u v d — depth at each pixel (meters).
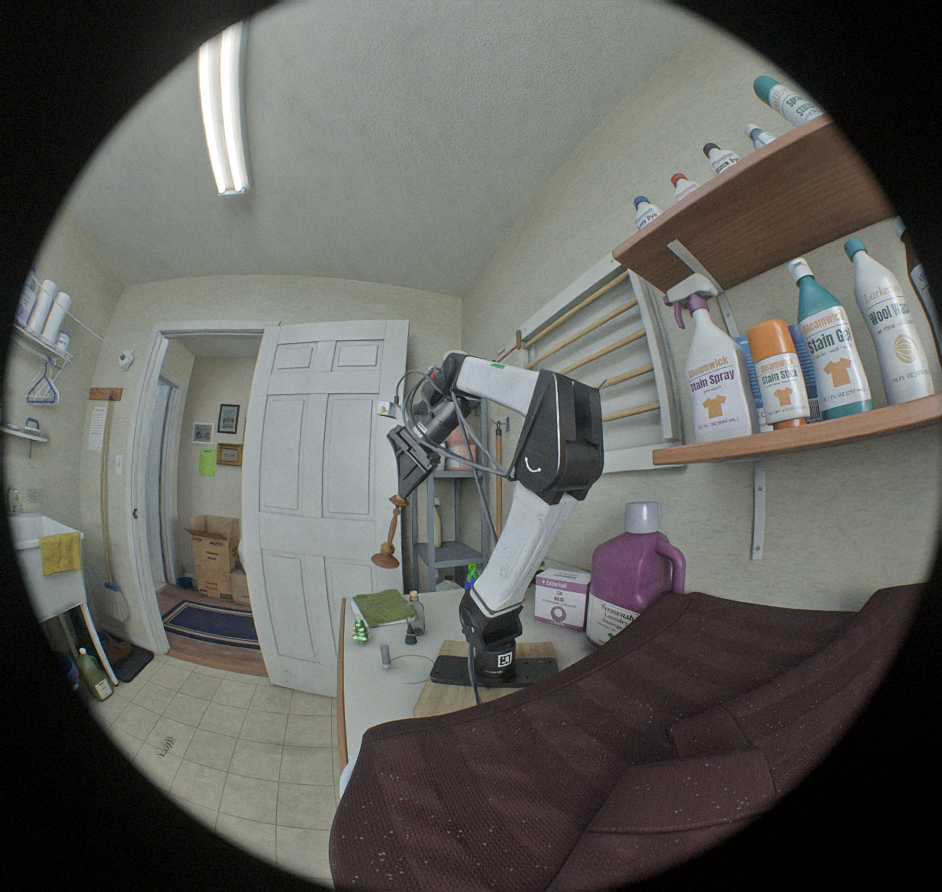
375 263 1.370
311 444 1.160
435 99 0.485
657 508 0.410
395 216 1.049
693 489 0.428
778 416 0.182
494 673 0.318
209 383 2.080
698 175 0.317
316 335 1.240
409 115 0.541
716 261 0.287
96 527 0.548
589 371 0.707
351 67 0.292
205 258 0.932
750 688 0.101
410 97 0.465
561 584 0.535
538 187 0.895
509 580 0.320
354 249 1.231
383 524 1.157
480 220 1.109
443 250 1.316
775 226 0.169
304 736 0.610
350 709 0.245
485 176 0.852
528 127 0.603
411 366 1.568
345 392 1.221
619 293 0.597
